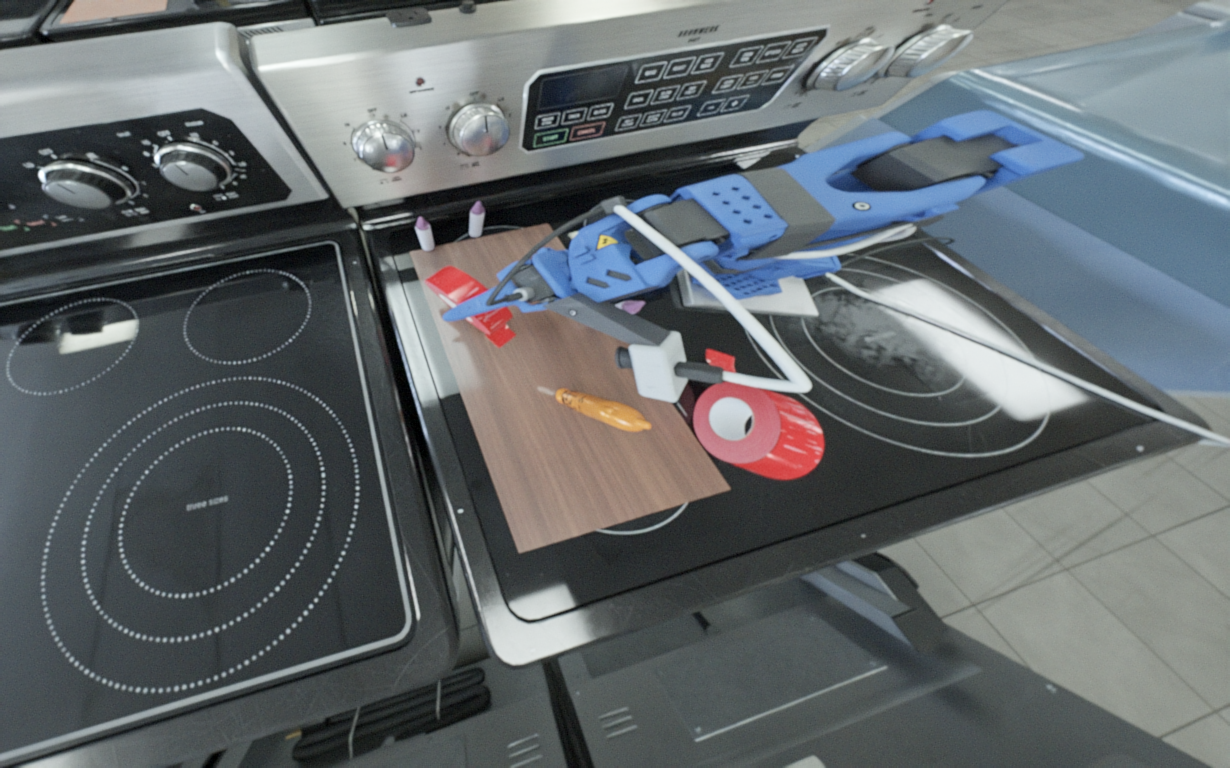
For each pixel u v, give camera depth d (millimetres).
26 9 915
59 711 224
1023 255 483
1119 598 812
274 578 257
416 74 242
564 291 191
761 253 159
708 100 332
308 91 235
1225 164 363
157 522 279
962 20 319
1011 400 306
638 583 248
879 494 272
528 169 362
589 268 187
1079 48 500
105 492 292
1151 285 406
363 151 263
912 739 435
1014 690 458
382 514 276
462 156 323
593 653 719
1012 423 296
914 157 153
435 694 691
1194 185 364
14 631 246
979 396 309
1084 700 432
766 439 232
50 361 359
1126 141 392
